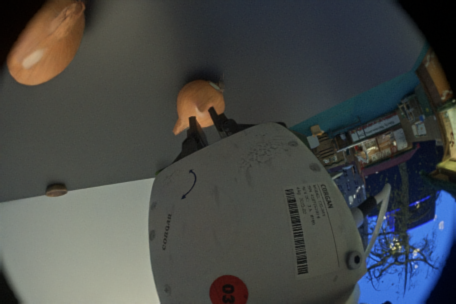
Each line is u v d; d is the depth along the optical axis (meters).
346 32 0.094
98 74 0.105
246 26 0.110
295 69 0.201
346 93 0.308
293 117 0.449
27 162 0.118
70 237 0.375
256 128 0.084
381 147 5.339
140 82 0.153
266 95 0.279
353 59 0.154
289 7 0.079
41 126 0.097
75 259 0.351
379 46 0.088
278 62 0.181
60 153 0.188
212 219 0.052
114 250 0.512
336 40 0.118
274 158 0.062
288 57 0.169
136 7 0.055
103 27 0.056
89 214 0.484
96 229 0.487
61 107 0.105
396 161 3.591
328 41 0.124
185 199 0.064
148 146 0.362
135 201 0.667
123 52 0.097
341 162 7.849
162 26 0.088
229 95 0.252
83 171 0.331
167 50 0.121
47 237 0.274
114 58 0.098
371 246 0.054
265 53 0.159
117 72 0.119
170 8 0.070
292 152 0.061
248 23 0.106
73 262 0.336
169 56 0.131
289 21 0.101
